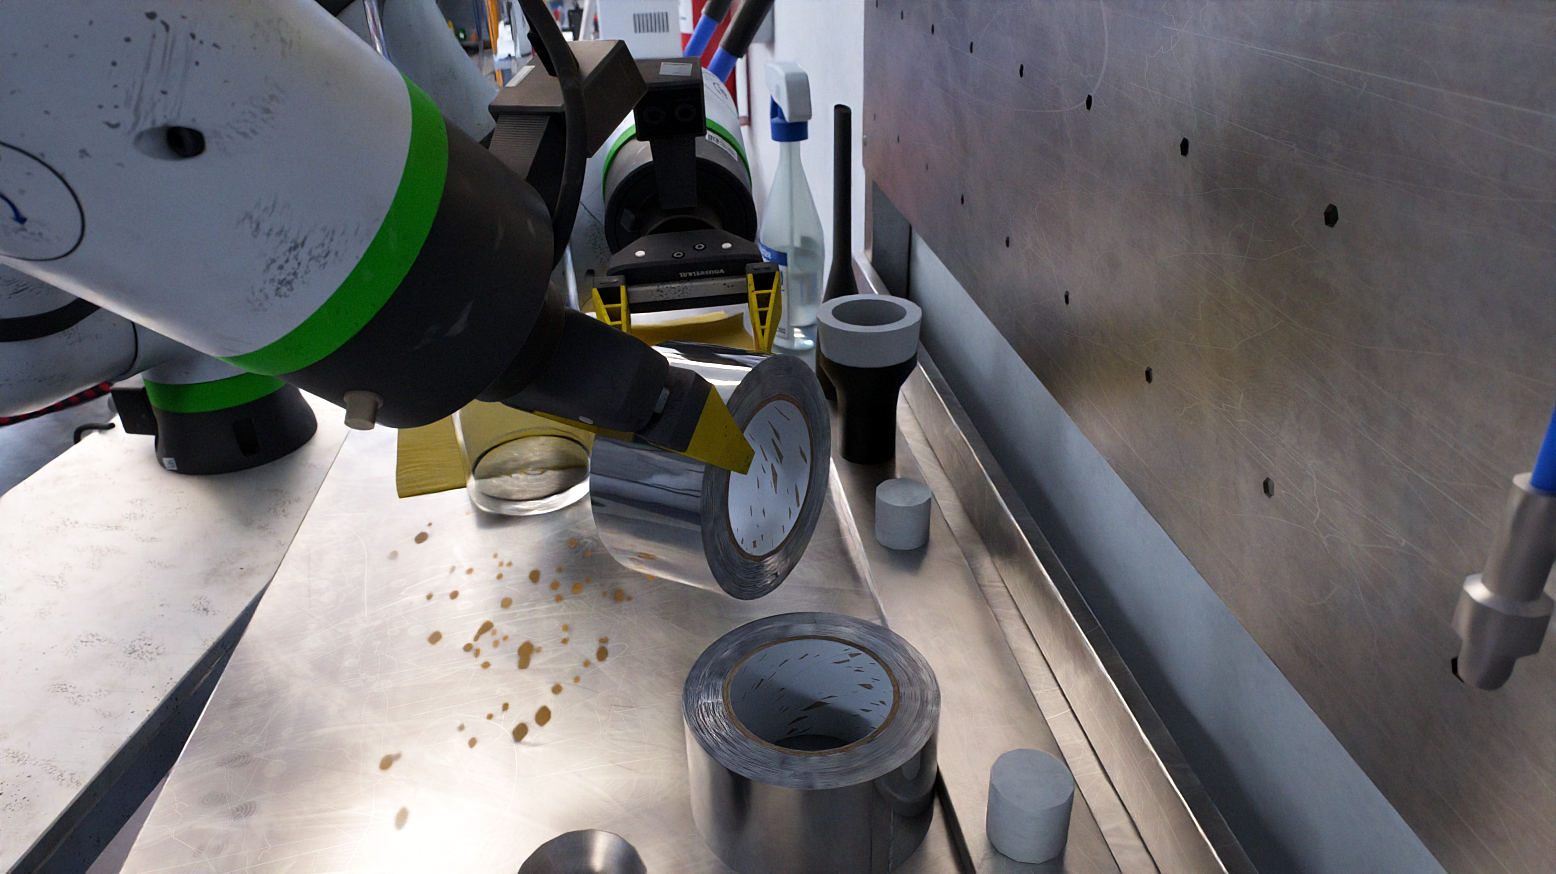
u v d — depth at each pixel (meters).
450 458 0.834
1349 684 0.340
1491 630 0.234
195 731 0.568
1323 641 0.353
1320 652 0.355
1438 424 0.292
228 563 0.901
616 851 0.468
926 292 1.030
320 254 0.277
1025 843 0.457
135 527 0.957
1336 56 0.322
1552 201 0.249
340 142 0.273
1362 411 0.323
